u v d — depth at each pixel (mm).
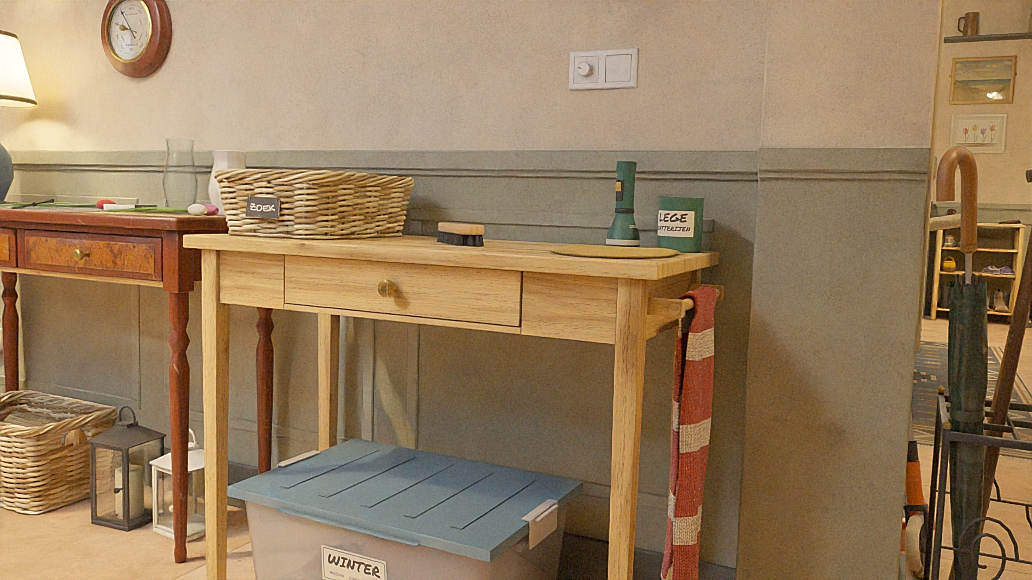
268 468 2171
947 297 6803
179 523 1920
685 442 1422
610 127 1768
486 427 1950
